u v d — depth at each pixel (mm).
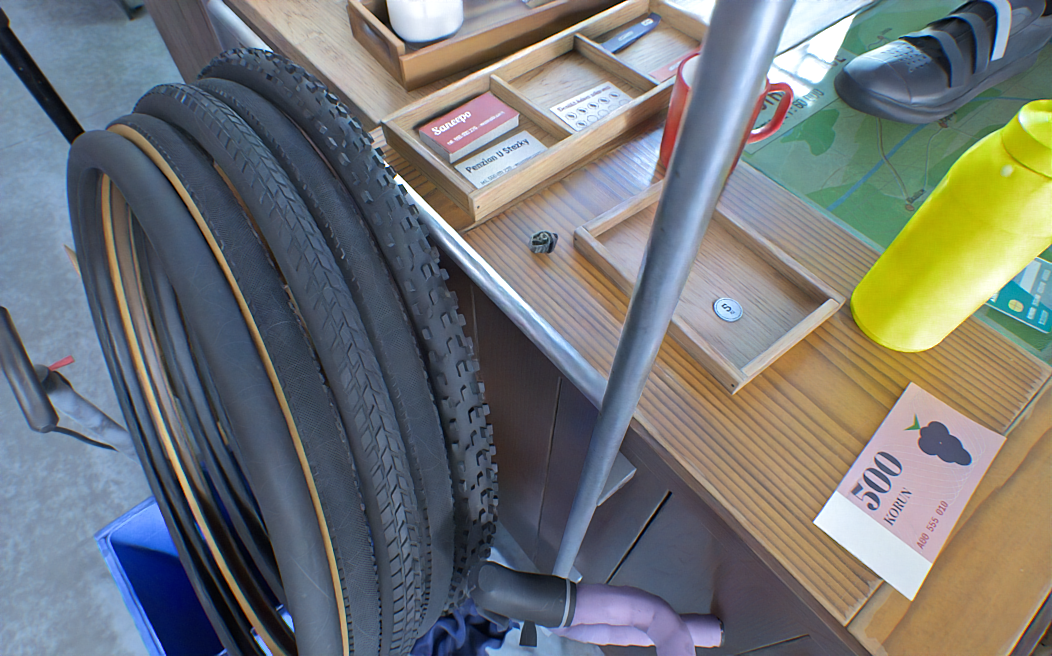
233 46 723
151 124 520
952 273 395
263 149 477
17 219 1818
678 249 247
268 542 922
